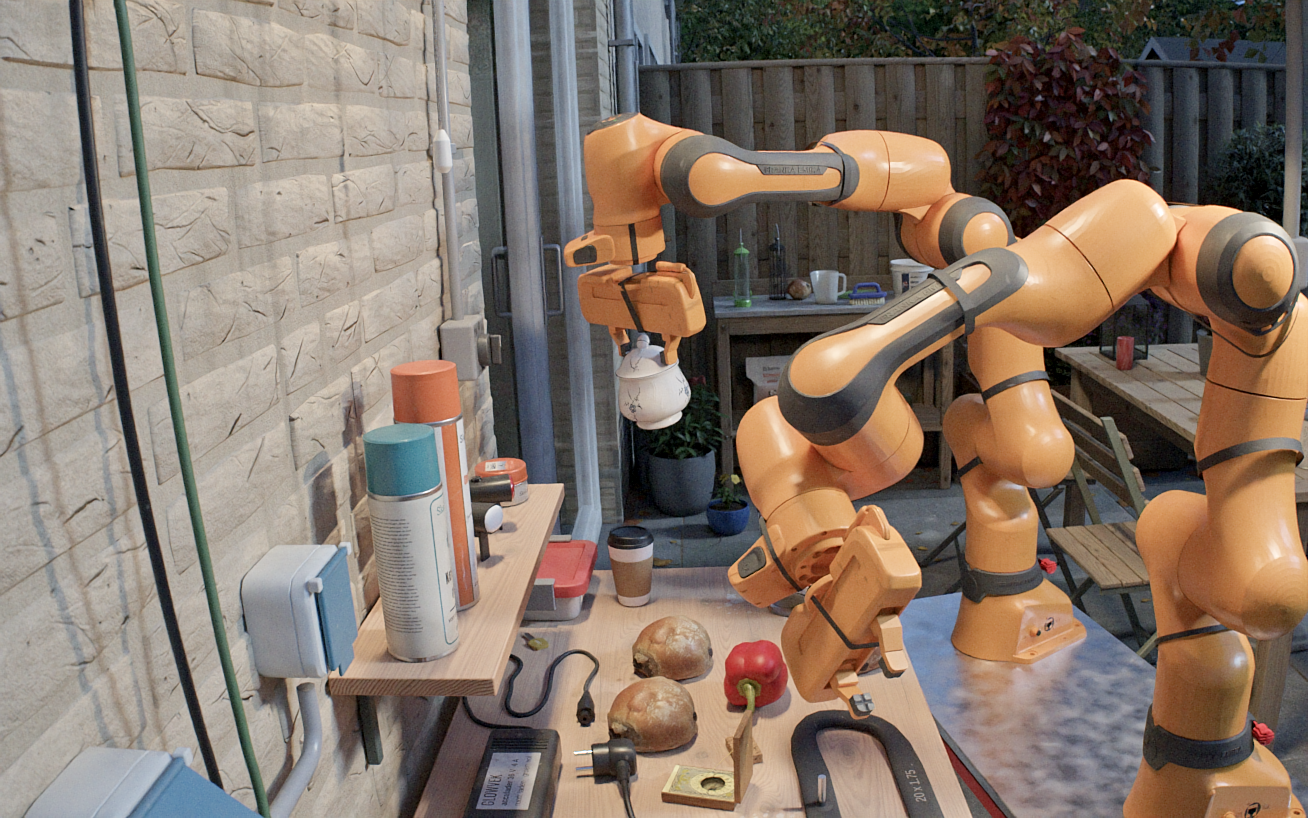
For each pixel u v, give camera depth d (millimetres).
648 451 4364
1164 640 1098
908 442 995
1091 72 4461
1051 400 1493
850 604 903
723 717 1198
